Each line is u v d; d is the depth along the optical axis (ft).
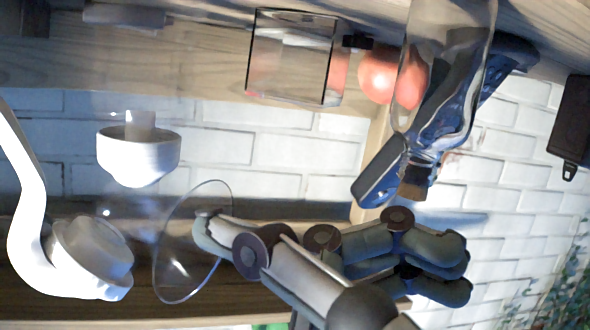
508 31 0.730
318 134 2.567
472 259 3.487
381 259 0.550
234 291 2.212
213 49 1.979
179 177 2.397
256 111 2.379
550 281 4.101
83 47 1.788
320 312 0.378
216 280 2.288
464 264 0.504
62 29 1.725
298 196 2.693
